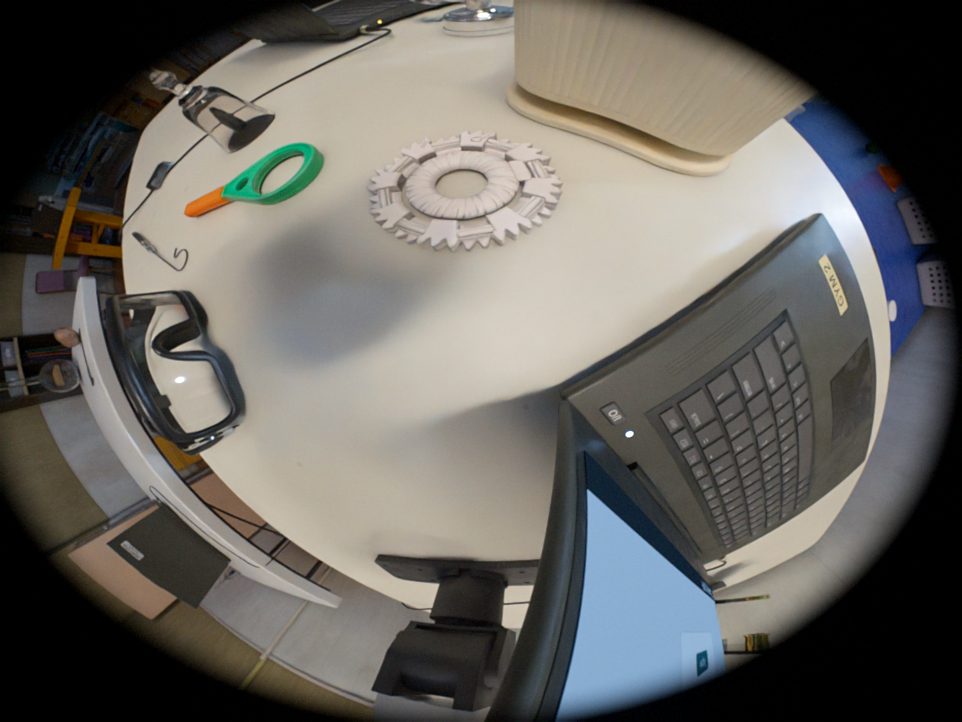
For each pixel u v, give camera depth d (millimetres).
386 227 101
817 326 66
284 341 132
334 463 147
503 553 149
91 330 268
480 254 106
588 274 100
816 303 64
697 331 83
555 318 107
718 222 80
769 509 88
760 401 80
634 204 88
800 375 72
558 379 113
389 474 141
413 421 129
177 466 1134
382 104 88
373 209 99
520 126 84
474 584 129
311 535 189
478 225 101
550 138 84
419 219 104
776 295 70
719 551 104
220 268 131
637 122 56
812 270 60
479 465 129
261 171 103
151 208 137
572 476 51
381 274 115
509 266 105
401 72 76
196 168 117
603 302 102
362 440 138
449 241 98
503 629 78
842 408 66
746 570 123
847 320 58
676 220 86
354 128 95
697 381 87
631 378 92
